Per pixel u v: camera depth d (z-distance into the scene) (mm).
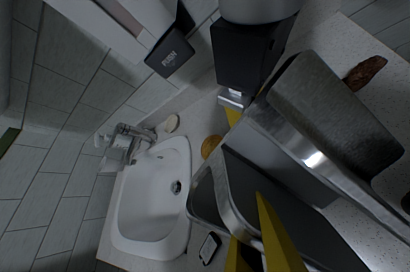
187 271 270
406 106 169
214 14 260
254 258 55
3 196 449
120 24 180
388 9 282
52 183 545
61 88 376
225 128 340
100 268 571
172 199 548
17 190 474
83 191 610
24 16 235
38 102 413
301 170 121
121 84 384
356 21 297
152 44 203
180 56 228
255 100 104
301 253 60
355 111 99
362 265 94
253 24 77
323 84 92
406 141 160
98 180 668
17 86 356
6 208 446
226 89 132
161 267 312
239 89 116
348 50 231
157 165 620
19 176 487
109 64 328
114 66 334
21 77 335
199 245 274
